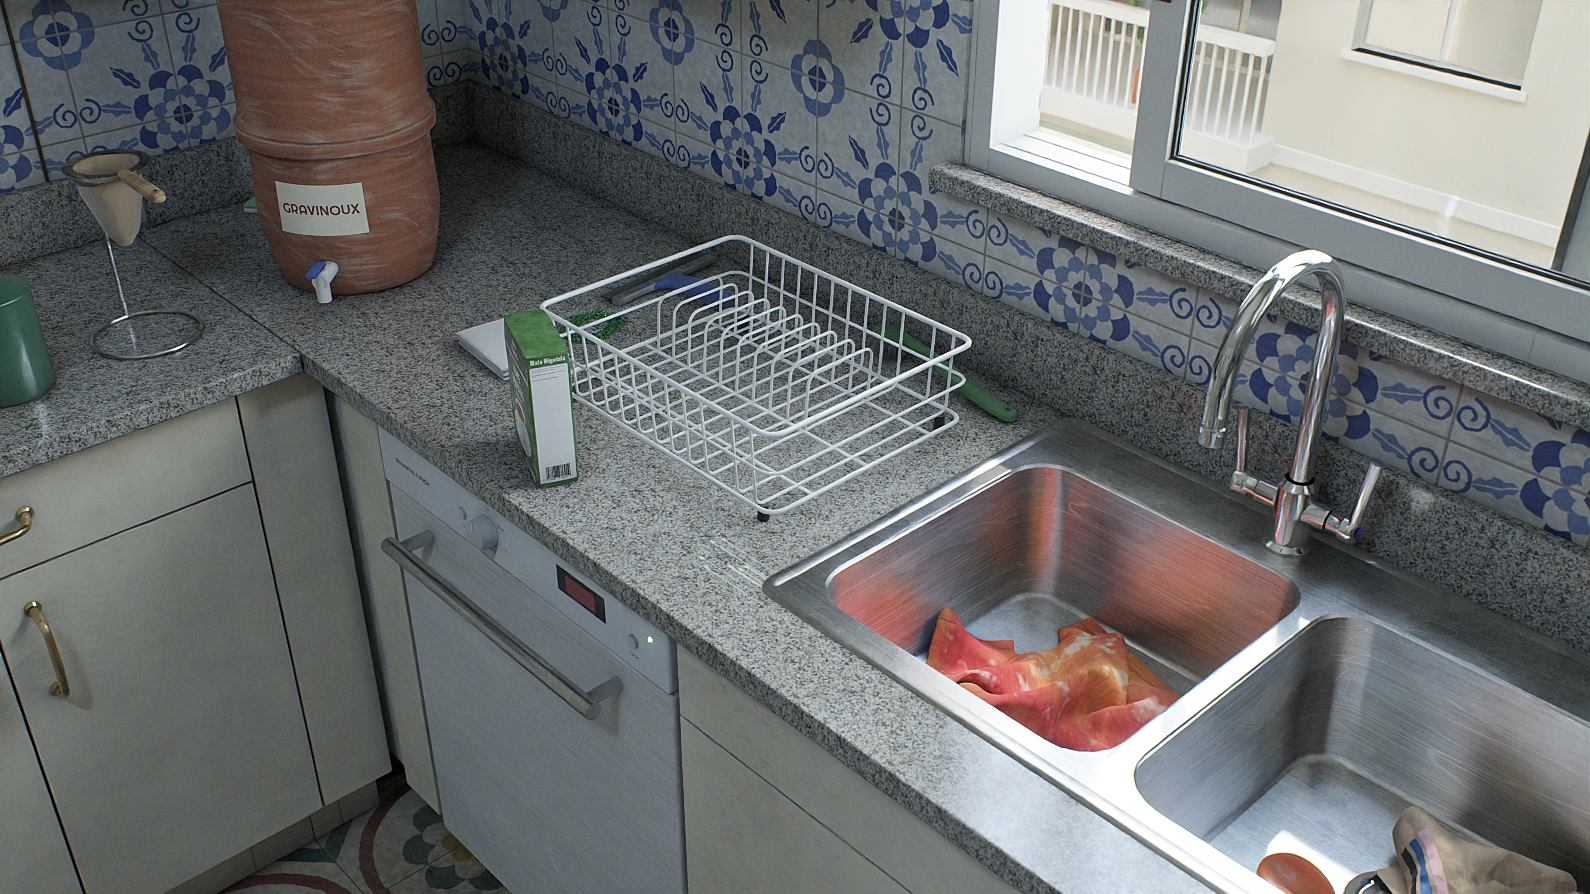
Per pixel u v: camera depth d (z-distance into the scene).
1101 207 1.719
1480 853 1.381
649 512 1.649
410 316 2.052
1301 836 1.478
